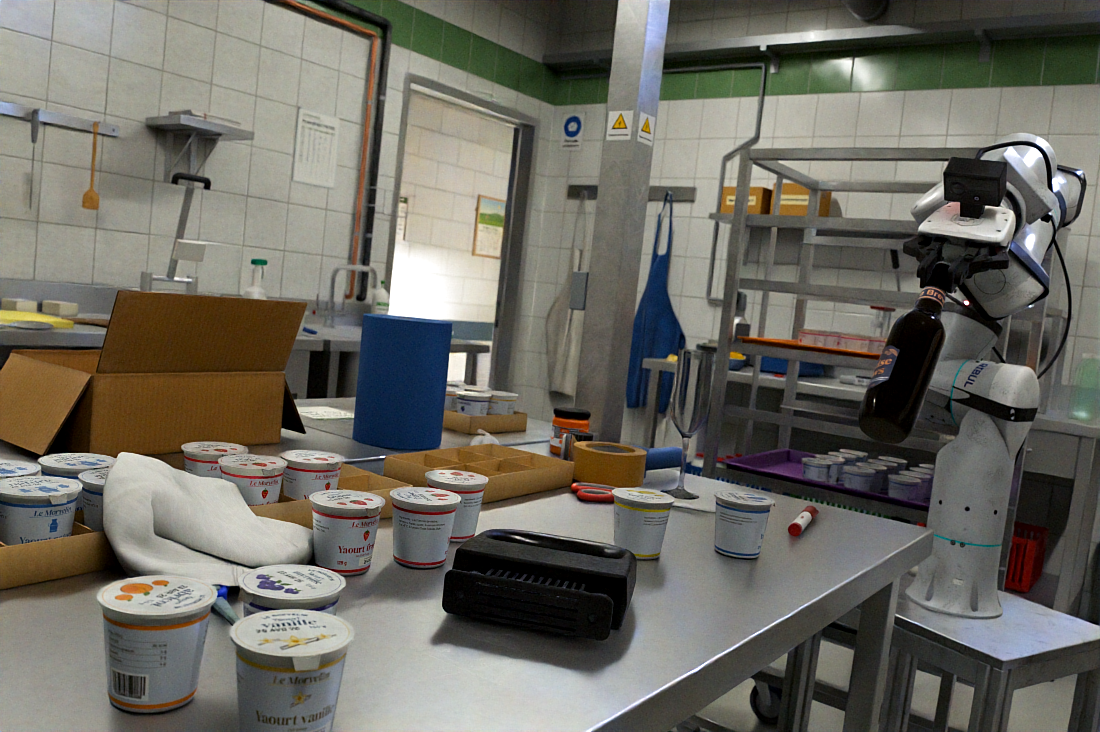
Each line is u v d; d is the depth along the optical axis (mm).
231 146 3486
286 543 803
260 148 3591
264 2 3511
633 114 1837
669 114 4607
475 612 734
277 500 928
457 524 955
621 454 1298
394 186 4188
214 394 1280
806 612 872
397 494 868
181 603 533
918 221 1313
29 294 2920
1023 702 2819
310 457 976
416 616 734
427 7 4197
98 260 3129
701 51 4356
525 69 4813
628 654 702
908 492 1919
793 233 4209
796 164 4199
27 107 2859
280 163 3676
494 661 662
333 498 825
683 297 4560
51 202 2973
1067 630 1446
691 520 1176
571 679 645
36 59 2870
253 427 1345
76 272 3073
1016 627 1437
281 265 3748
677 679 665
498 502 1162
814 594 908
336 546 804
